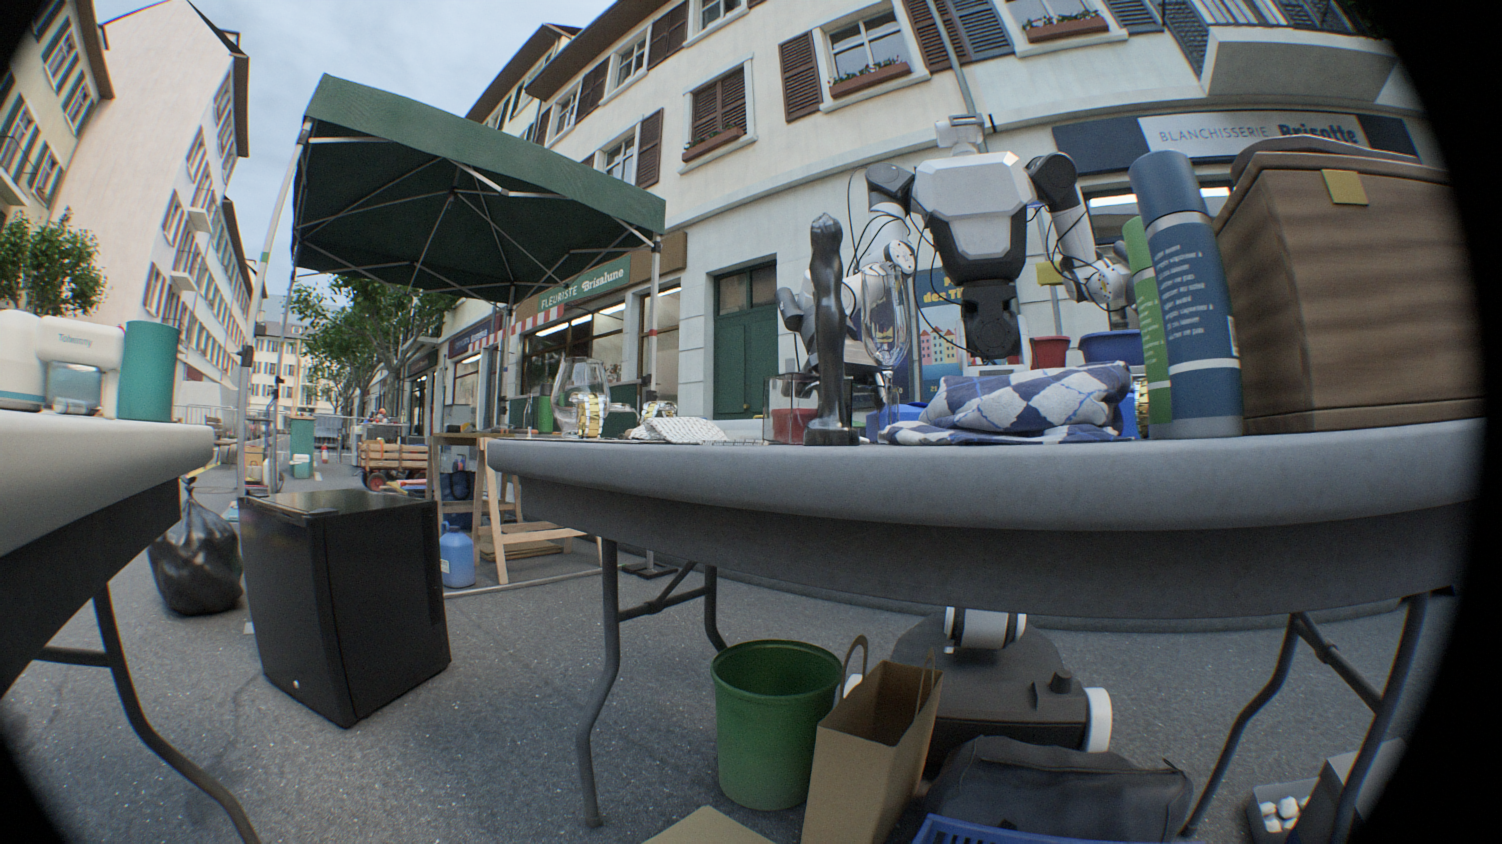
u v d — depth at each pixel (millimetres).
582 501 513
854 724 676
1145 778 314
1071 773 410
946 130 875
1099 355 1371
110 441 96
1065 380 240
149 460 147
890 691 736
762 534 351
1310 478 86
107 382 125
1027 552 223
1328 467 78
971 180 834
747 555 359
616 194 2297
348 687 732
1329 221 74
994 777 476
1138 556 176
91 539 92
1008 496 203
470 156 1667
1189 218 156
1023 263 852
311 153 1577
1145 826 251
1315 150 86
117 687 137
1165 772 303
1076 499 178
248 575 754
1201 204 151
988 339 916
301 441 5320
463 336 12175
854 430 325
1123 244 605
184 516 909
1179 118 2163
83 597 72
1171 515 143
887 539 285
